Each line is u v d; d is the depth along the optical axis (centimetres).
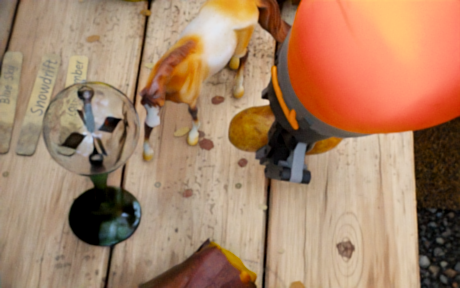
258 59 109.9
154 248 96.4
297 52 67.6
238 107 106.2
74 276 94.5
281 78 75.7
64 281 94.2
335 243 97.0
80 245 96.4
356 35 60.5
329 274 95.1
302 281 94.6
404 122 63.5
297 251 96.4
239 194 100.0
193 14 113.5
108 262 96.3
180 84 93.7
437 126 189.9
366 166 102.1
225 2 97.2
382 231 97.8
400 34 59.5
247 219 98.4
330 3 61.4
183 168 101.6
